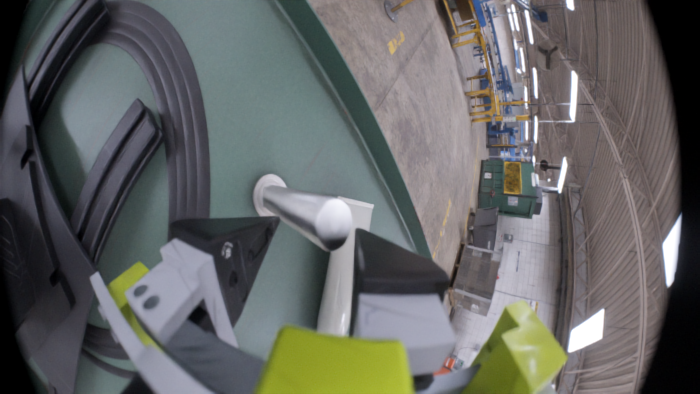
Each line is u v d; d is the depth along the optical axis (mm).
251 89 146
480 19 2242
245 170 149
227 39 124
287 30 160
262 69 150
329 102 200
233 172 142
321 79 191
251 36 138
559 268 2369
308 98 183
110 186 53
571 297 1624
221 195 136
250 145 150
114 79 56
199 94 115
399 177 238
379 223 264
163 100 94
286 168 174
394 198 280
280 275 173
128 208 78
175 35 89
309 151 188
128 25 52
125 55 59
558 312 1785
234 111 138
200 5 99
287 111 170
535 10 2004
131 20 53
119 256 69
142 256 86
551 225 3162
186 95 107
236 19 125
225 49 124
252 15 134
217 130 130
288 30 161
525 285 3185
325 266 208
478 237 3825
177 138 106
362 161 236
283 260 175
